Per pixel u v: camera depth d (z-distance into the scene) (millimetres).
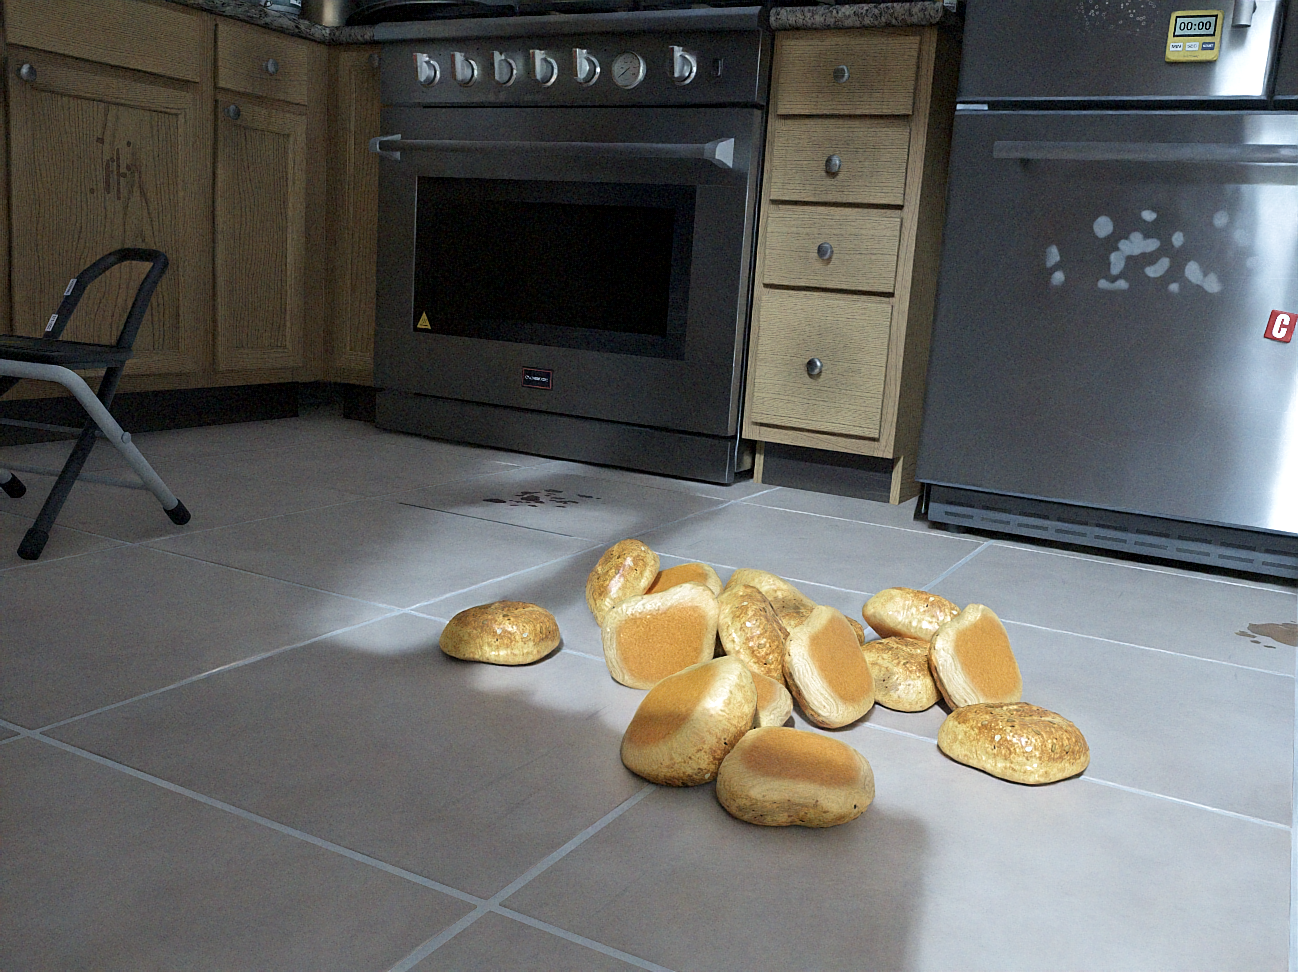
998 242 1882
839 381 2244
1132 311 1802
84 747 978
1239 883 884
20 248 2146
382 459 2426
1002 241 1879
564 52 2395
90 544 1611
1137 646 1482
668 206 2332
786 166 2239
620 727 1100
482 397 2601
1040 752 1014
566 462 2548
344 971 700
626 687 1206
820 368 2232
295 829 869
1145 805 1010
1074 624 1557
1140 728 1192
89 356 1580
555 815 916
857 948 762
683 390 2365
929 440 1975
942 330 1942
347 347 2817
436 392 2660
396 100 2608
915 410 2331
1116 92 1773
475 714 1107
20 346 1595
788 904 809
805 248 2242
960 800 994
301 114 2710
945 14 2076
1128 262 1796
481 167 2525
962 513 2044
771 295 2310
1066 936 794
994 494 2014
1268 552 1826
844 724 1112
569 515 2013
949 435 1958
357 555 1652
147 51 2314
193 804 893
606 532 1903
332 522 1840
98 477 1739
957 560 1880
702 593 1175
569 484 2296
